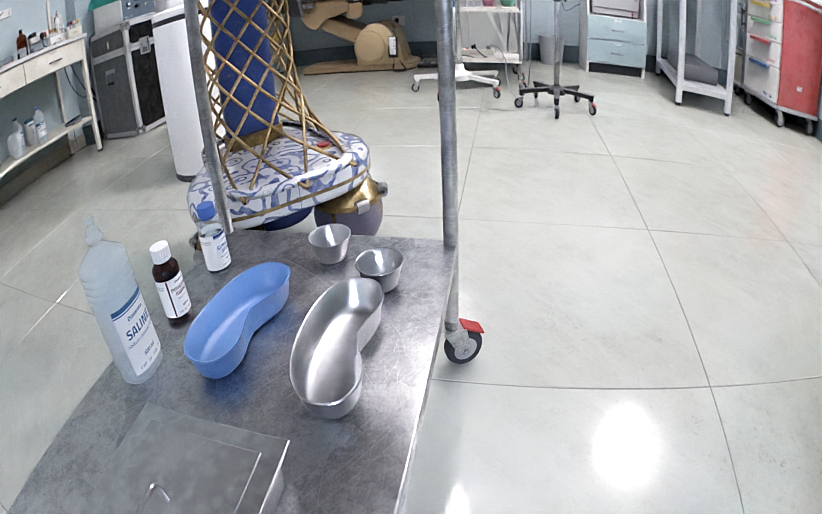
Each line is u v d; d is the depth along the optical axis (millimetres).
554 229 1254
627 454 634
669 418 675
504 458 669
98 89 2655
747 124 2239
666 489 561
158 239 1373
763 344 766
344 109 2521
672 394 718
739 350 771
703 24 3134
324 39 4030
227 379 508
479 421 737
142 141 2565
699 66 2444
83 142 2831
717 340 810
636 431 669
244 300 630
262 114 1170
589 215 1311
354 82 3180
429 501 616
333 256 699
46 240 1470
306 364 515
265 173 999
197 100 701
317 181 992
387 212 1402
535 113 2252
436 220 1340
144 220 1514
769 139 2007
